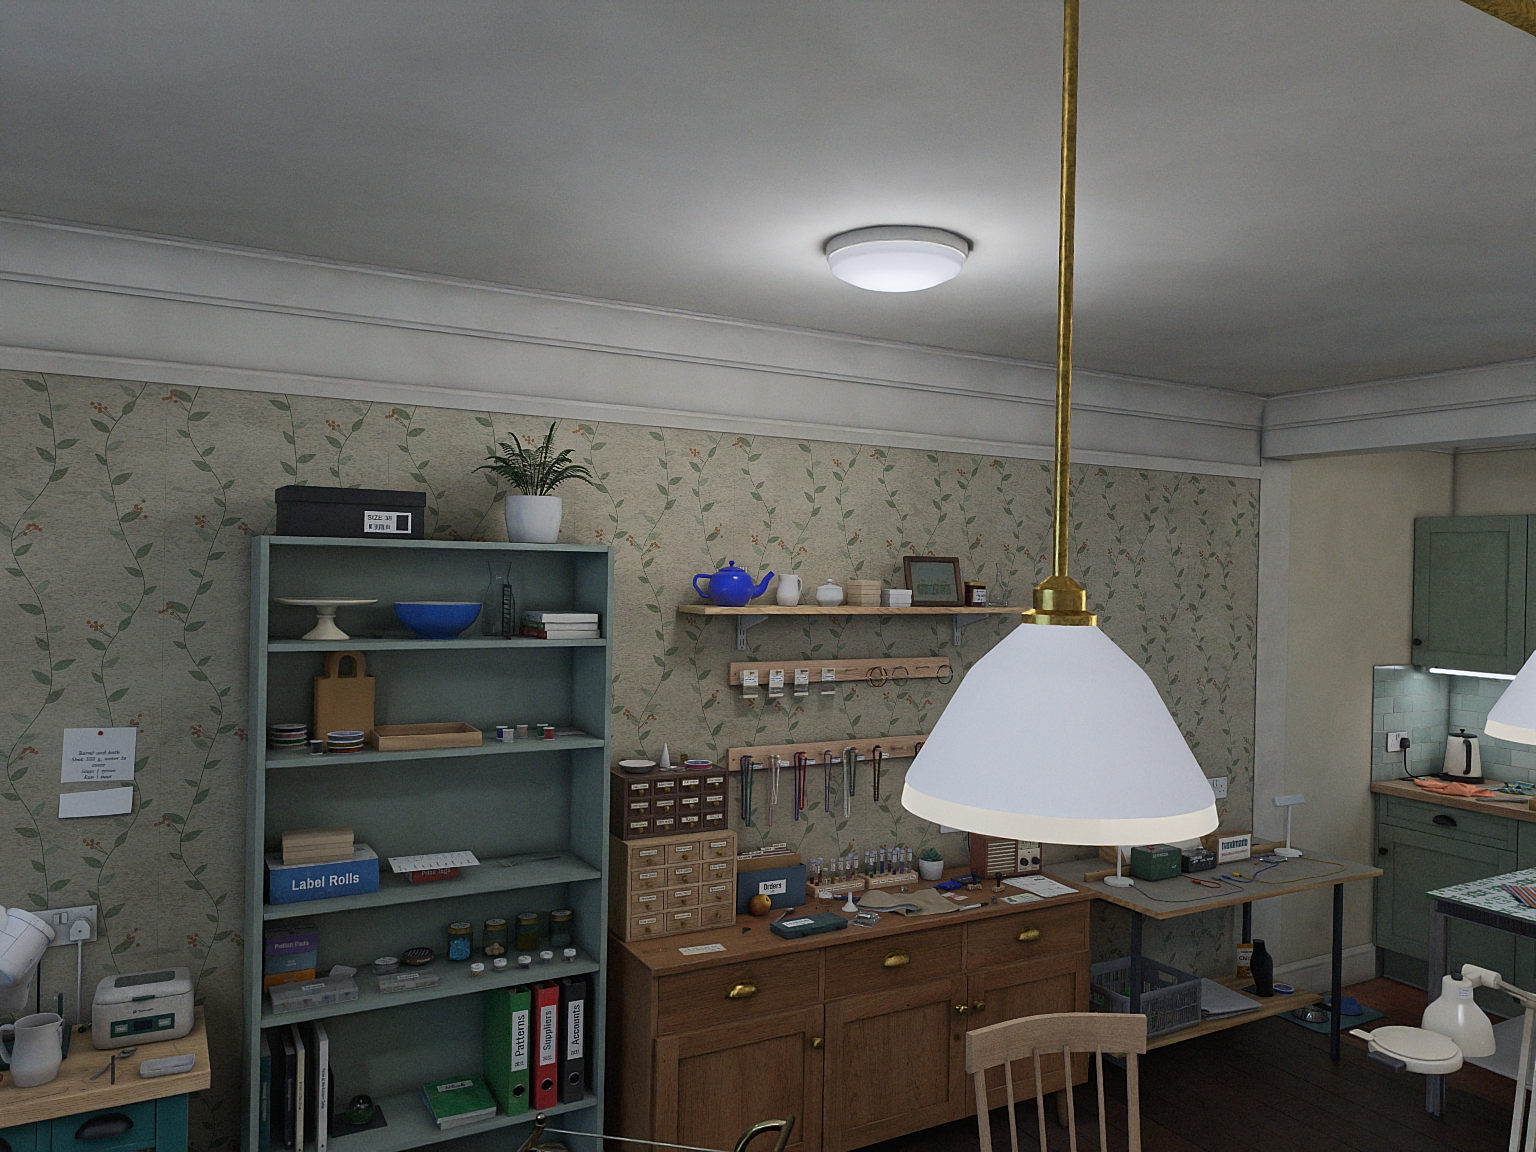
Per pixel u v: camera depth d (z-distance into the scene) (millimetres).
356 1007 2658
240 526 2788
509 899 3114
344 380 2885
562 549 2896
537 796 3150
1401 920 5044
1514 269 2654
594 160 2059
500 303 3052
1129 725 824
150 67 1704
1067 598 885
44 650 2588
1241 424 4638
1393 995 4932
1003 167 2053
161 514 2702
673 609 3379
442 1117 2781
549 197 2272
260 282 2775
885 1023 3270
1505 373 3808
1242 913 4700
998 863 3790
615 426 3278
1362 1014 4699
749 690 3436
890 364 3725
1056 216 2328
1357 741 5081
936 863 3746
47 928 1859
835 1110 3179
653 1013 2915
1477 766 5156
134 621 2677
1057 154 1984
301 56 1656
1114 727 820
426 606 2761
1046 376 4036
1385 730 5175
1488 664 4973
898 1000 3284
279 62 1678
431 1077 3014
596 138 1952
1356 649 5068
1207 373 4093
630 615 3310
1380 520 5145
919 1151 3527
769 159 2036
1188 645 4513
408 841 2976
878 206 2287
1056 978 3604
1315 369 3973
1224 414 4569
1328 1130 3713
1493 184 2089
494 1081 2966
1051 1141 3605
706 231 2481
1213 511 4577
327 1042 2667
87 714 2631
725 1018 3021
